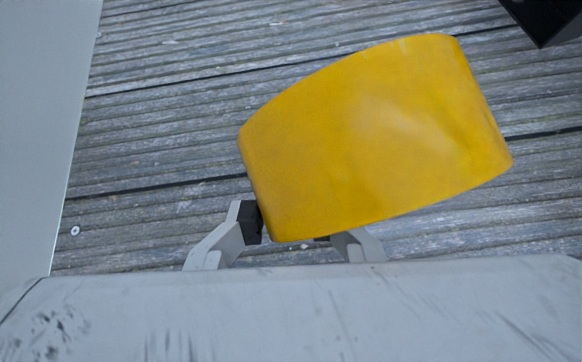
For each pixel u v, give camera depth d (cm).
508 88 27.1
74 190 28.1
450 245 22.5
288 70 30.7
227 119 29.2
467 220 23.1
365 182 7.1
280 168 8.5
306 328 6.4
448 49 7.9
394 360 5.7
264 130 8.8
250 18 34.3
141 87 32.1
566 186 23.2
